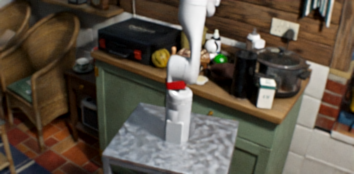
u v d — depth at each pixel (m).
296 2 1.758
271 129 1.545
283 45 1.887
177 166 1.225
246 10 1.935
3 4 3.109
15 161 2.420
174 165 1.229
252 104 1.569
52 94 2.487
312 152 2.022
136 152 1.281
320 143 1.972
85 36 2.747
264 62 1.590
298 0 1.748
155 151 1.293
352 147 1.861
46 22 2.975
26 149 2.565
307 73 1.604
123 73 1.937
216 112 1.682
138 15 2.383
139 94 1.938
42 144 2.535
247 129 1.617
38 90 2.367
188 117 1.311
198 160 1.260
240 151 1.694
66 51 2.419
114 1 2.489
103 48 1.996
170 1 2.194
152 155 1.272
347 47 1.685
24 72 2.752
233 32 2.031
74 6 2.463
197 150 1.312
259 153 1.626
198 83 1.706
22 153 2.508
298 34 1.816
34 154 2.524
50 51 2.825
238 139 1.666
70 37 2.714
